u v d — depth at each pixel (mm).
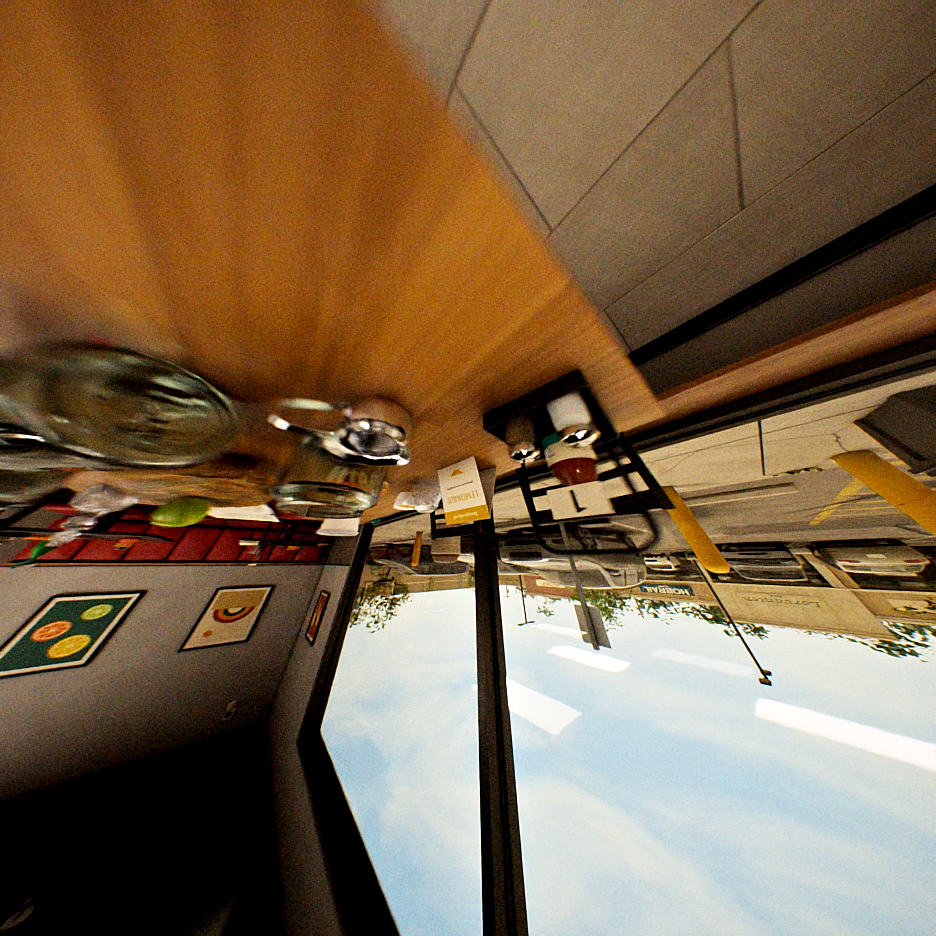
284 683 2259
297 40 77
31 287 147
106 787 1541
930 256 449
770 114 404
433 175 105
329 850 964
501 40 347
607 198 498
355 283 145
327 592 2418
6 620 1704
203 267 137
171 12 74
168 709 1914
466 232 123
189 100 88
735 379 522
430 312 162
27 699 1617
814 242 566
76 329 174
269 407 262
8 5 73
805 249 579
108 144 97
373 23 75
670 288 662
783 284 598
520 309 160
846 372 477
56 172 104
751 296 641
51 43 78
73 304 157
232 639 2293
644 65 365
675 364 730
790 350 450
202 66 82
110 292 150
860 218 527
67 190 109
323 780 1250
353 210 115
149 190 109
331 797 1155
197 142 96
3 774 1471
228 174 104
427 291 149
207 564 2375
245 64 81
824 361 475
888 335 420
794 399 538
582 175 468
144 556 2168
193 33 76
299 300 155
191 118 91
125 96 87
